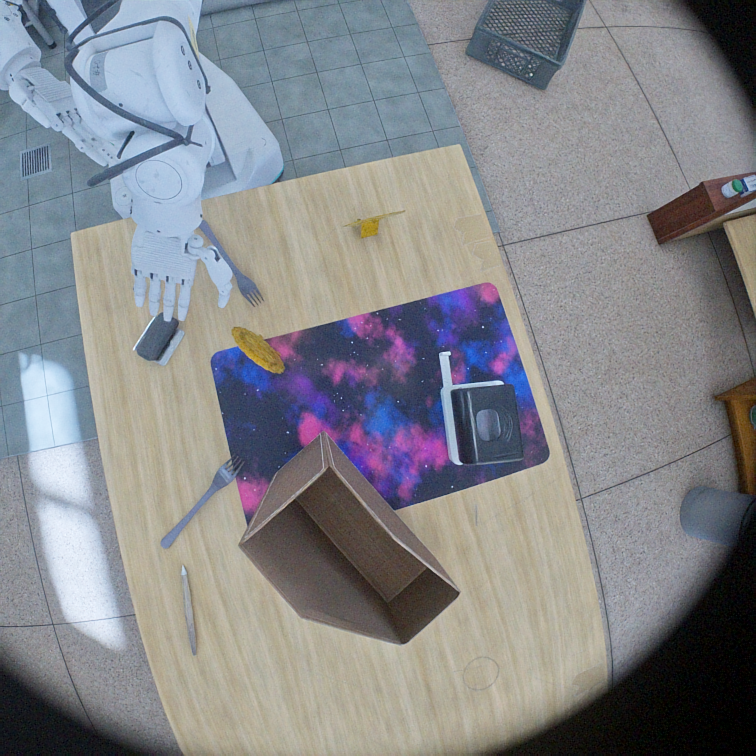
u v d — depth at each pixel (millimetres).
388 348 669
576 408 1489
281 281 692
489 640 582
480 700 562
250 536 333
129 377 660
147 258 497
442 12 1837
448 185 726
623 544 1390
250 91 1738
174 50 318
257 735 551
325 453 417
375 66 1765
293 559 412
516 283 1581
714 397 1491
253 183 1318
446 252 702
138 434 643
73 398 1487
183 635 584
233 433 642
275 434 642
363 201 720
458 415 598
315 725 556
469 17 1834
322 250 702
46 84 533
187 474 632
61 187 1652
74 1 672
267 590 599
